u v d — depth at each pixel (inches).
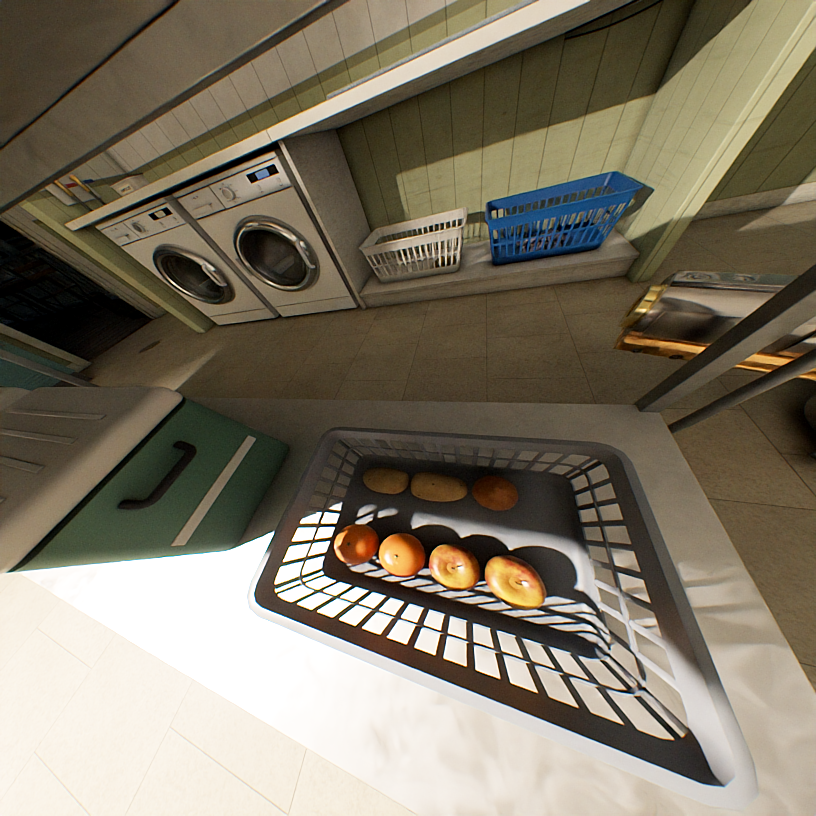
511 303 47.26
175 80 7.37
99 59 7.16
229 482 19.56
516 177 49.29
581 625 12.75
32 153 9.86
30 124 9.02
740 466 21.84
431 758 11.31
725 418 24.69
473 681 8.97
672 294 18.24
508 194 51.97
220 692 14.64
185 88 7.49
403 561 14.48
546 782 10.23
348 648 10.02
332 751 12.15
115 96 7.91
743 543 18.68
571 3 21.73
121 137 9.15
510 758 10.80
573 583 13.86
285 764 17.15
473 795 10.44
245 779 17.15
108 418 14.04
